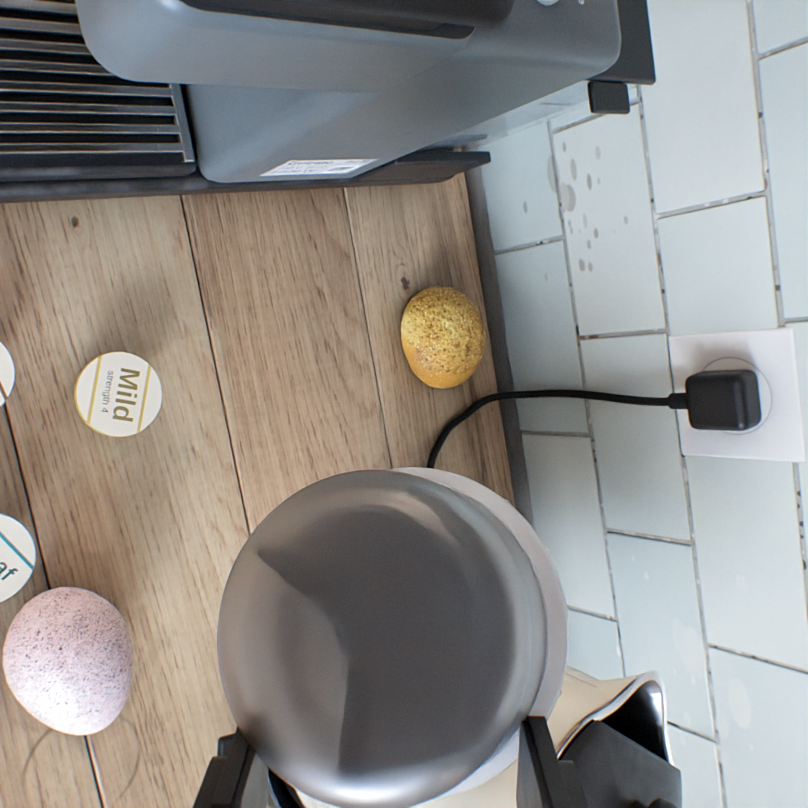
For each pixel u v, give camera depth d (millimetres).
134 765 435
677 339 497
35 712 365
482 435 609
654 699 401
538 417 609
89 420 392
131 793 434
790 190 423
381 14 224
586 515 592
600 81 385
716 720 540
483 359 610
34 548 375
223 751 426
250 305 481
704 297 477
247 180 430
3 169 352
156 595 443
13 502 396
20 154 353
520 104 358
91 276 420
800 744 492
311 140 359
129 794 434
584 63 313
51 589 408
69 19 369
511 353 617
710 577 517
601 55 315
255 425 483
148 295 440
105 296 425
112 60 228
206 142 403
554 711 370
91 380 392
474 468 604
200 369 460
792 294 435
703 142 456
